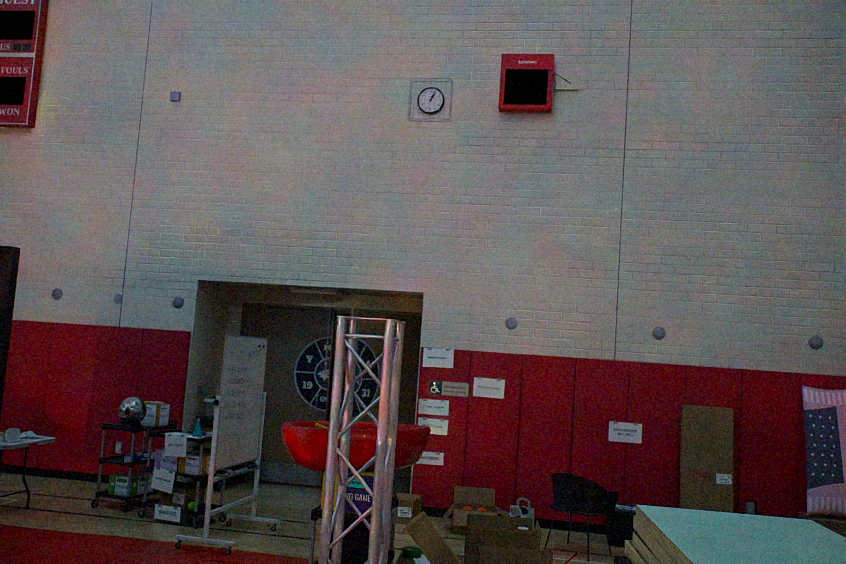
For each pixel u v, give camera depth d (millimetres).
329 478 3761
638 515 5611
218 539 7340
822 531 5208
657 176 8999
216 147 9906
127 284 9917
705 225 8862
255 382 7737
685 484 8344
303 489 10157
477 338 9147
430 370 9138
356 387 9450
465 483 8948
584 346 8944
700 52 9059
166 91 10093
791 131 8813
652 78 9118
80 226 10100
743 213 8809
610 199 9059
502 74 9253
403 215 9433
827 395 8344
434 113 9474
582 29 9306
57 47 10407
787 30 8928
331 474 3764
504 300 9140
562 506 7644
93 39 10333
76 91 10299
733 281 8755
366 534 4801
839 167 8694
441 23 9592
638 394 8741
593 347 8927
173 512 7799
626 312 8906
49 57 10411
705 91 9007
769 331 8643
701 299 8790
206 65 10039
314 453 4701
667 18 9158
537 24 9399
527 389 8940
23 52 10308
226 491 9676
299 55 9848
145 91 10140
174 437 7898
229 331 10726
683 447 8436
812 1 8915
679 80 9066
